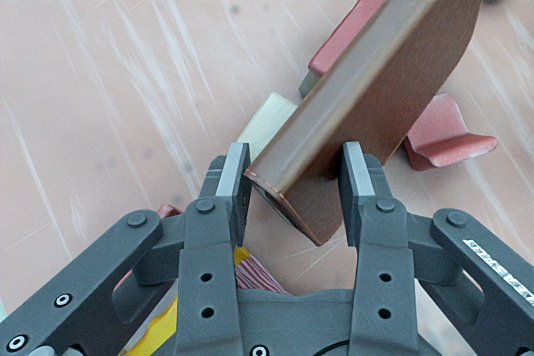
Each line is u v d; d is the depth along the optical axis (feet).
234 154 0.437
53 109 0.772
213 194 0.392
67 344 0.255
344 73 0.427
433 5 0.453
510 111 0.771
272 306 0.258
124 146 0.759
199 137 0.762
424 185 0.746
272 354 0.228
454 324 0.322
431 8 0.453
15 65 0.788
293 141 0.407
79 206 0.739
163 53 0.792
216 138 0.762
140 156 0.756
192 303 0.238
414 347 0.209
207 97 0.776
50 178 0.749
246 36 0.799
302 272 0.719
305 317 0.250
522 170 0.751
